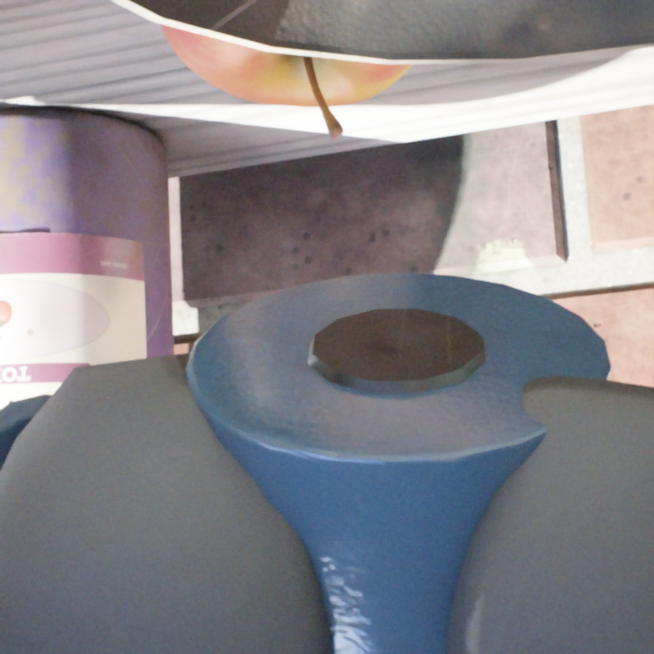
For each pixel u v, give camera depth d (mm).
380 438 67
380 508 66
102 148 475
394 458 65
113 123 480
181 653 67
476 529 66
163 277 491
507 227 535
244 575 67
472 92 481
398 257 548
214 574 67
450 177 546
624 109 529
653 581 62
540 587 64
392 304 80
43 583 68
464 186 541
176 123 497
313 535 67
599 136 530
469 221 541
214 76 295
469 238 540
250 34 174
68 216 465
